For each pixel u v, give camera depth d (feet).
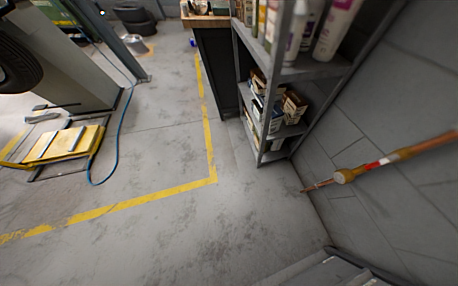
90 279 2.399
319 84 2.156
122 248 2.670
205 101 5.415
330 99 1.894
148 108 4.946
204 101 5.410
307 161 3.148
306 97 2.568
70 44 3.861
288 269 2.679
